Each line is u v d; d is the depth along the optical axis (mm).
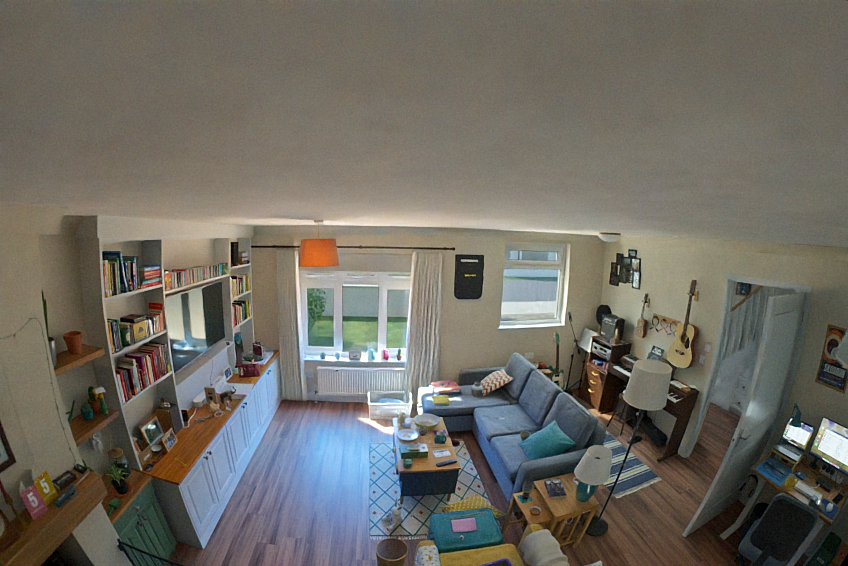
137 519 1285
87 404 1344
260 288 4380
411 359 4354
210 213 1840
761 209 500
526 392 3303
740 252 1864
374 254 4410
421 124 392
